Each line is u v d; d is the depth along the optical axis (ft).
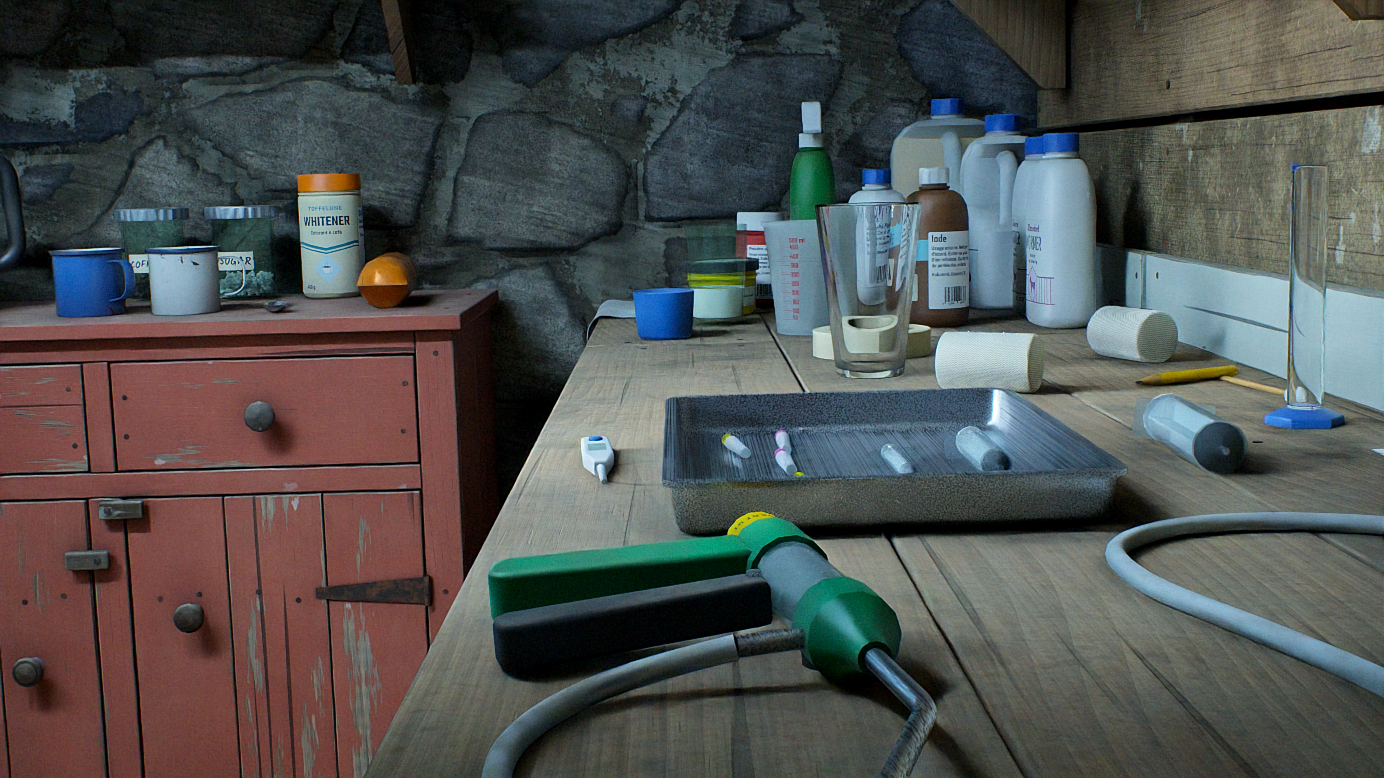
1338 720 1.737
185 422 6.442
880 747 1.692
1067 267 5.767
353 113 7.655
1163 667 1.932
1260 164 4.754
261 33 7.617
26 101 7.712
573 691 1.805
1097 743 1.687
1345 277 4.175
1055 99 7.285
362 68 7.695
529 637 1.944
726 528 2.664
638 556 2.199
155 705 6.596
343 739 6.620
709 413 3.610
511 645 1.943
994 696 1.844
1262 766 1.612
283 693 6.591
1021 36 6.935
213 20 7.610
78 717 6.596
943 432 3.572
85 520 6.491
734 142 7.703
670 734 1.747
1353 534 2.577
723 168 7.715
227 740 6.617
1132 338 4.736
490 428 7.564
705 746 1.708
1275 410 3.841
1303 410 3.597
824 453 3.351
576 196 7.714
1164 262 5.407
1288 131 4.532
